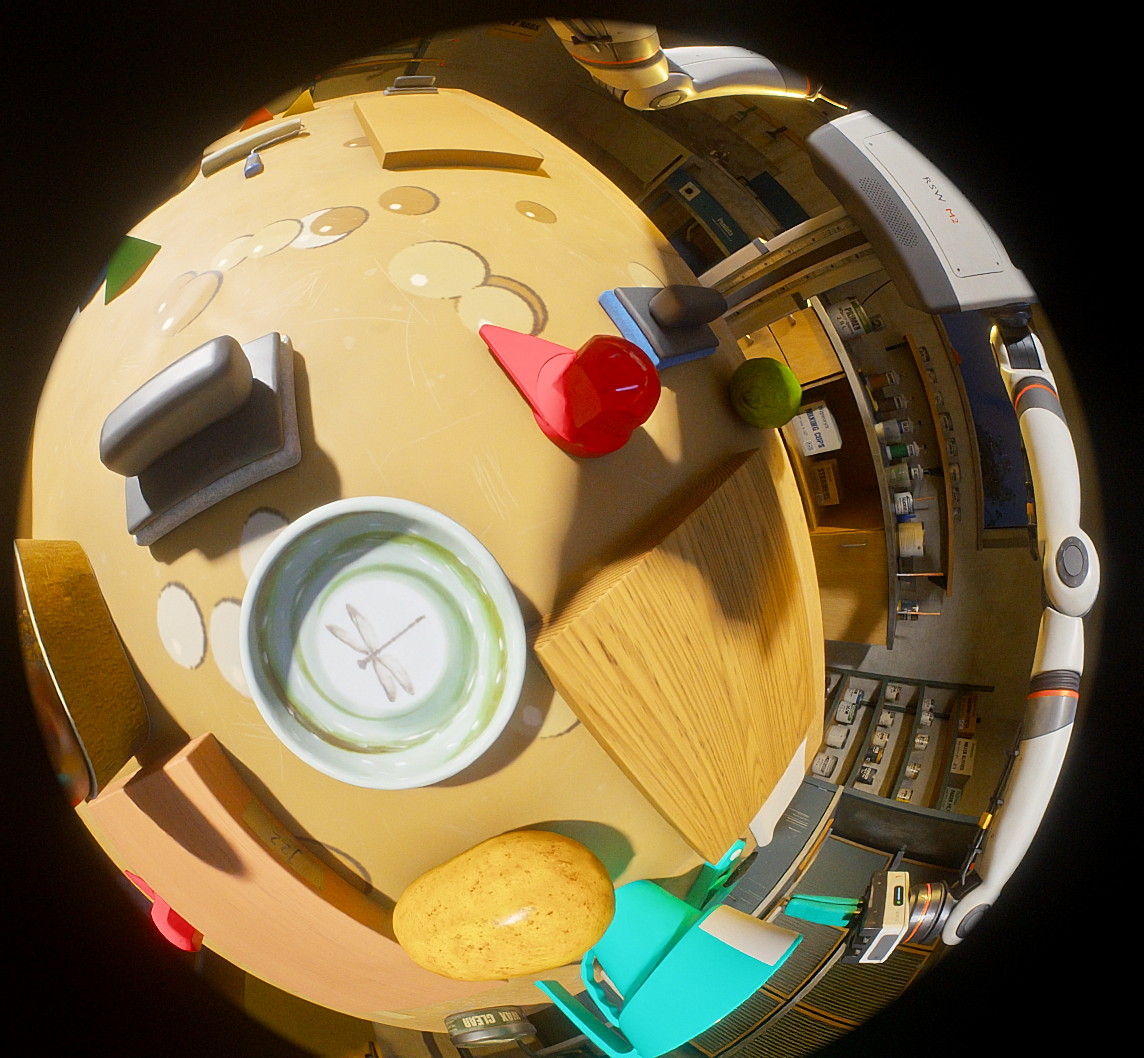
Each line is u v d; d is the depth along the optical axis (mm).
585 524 141
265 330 70
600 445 131
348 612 89
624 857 155
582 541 140
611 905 76
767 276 340
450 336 111
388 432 102
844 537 1043
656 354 152
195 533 64
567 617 118
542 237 131
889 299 534
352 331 91
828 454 1337
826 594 1238
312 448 88
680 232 1081
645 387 104
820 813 800
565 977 133
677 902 132
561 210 138
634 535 153
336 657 87
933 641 1043
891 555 848
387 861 91
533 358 119
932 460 783
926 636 1093
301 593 80
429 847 102
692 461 176
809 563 270
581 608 118
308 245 68
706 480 181
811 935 413
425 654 101
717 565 152
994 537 546
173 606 57
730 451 198
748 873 756
